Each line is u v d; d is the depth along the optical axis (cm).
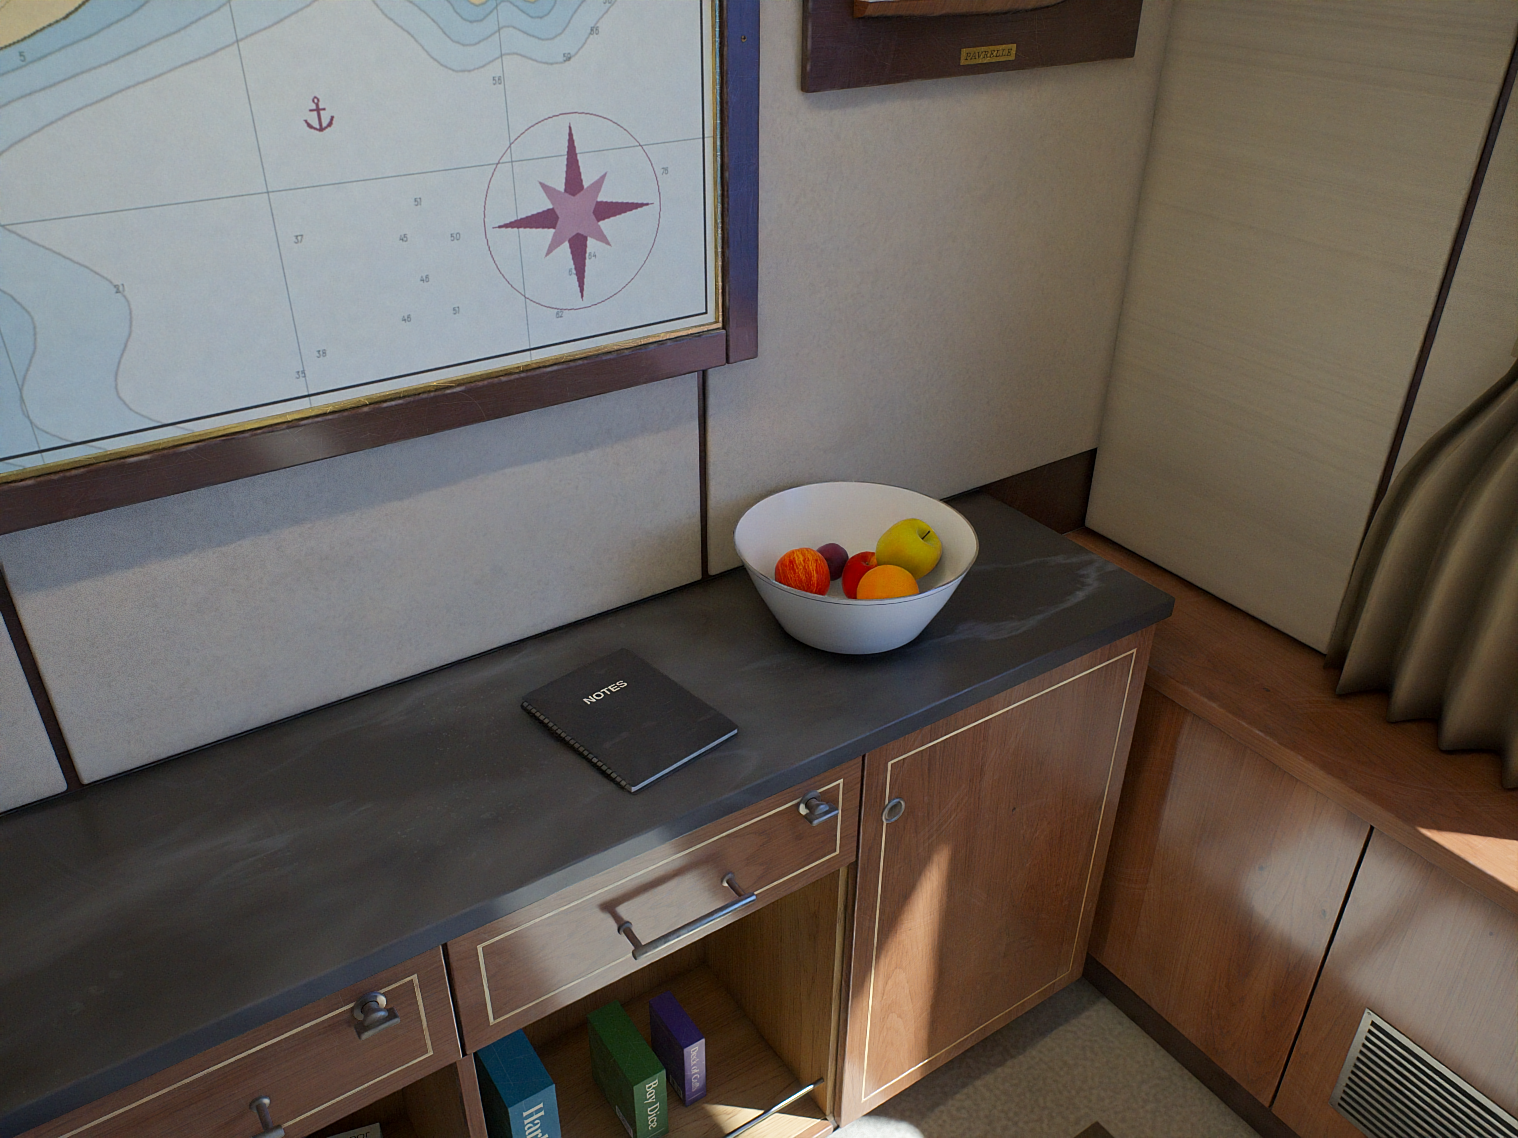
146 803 122.1
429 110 111.4
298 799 122.8
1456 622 149.6
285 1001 102.8
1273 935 166.3
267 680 129.6
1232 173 161.3
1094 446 194.8
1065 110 159.0
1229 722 160.4
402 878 113.4
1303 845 157.5
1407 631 157.9
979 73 146.2
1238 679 166.8
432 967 112.5
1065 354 180.7
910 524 148.4
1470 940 140.9
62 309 101.6
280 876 113.5
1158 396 182.3
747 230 135.0
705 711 133.9
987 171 155.9
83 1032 98.4
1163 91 166.5
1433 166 139.5
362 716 134.6
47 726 119.1
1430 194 140.7
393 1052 114.5
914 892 155.1
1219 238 165.8
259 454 114.9
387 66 107.7
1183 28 161.2
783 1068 179.1
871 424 164.1
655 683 138.4
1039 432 185.3
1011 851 164.7
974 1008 179.1
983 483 183.1
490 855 116.1
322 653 132.0
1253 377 167.6
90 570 114.1
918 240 154.4
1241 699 162.8
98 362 104.9
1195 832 173.2
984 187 156.9
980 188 156.5
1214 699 162.8
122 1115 99.8
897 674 142.3
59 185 97.6
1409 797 146.0
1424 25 135.9
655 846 121.0
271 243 108.7
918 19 137.7
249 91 102.3
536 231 122.5
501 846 117.2
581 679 139.0
